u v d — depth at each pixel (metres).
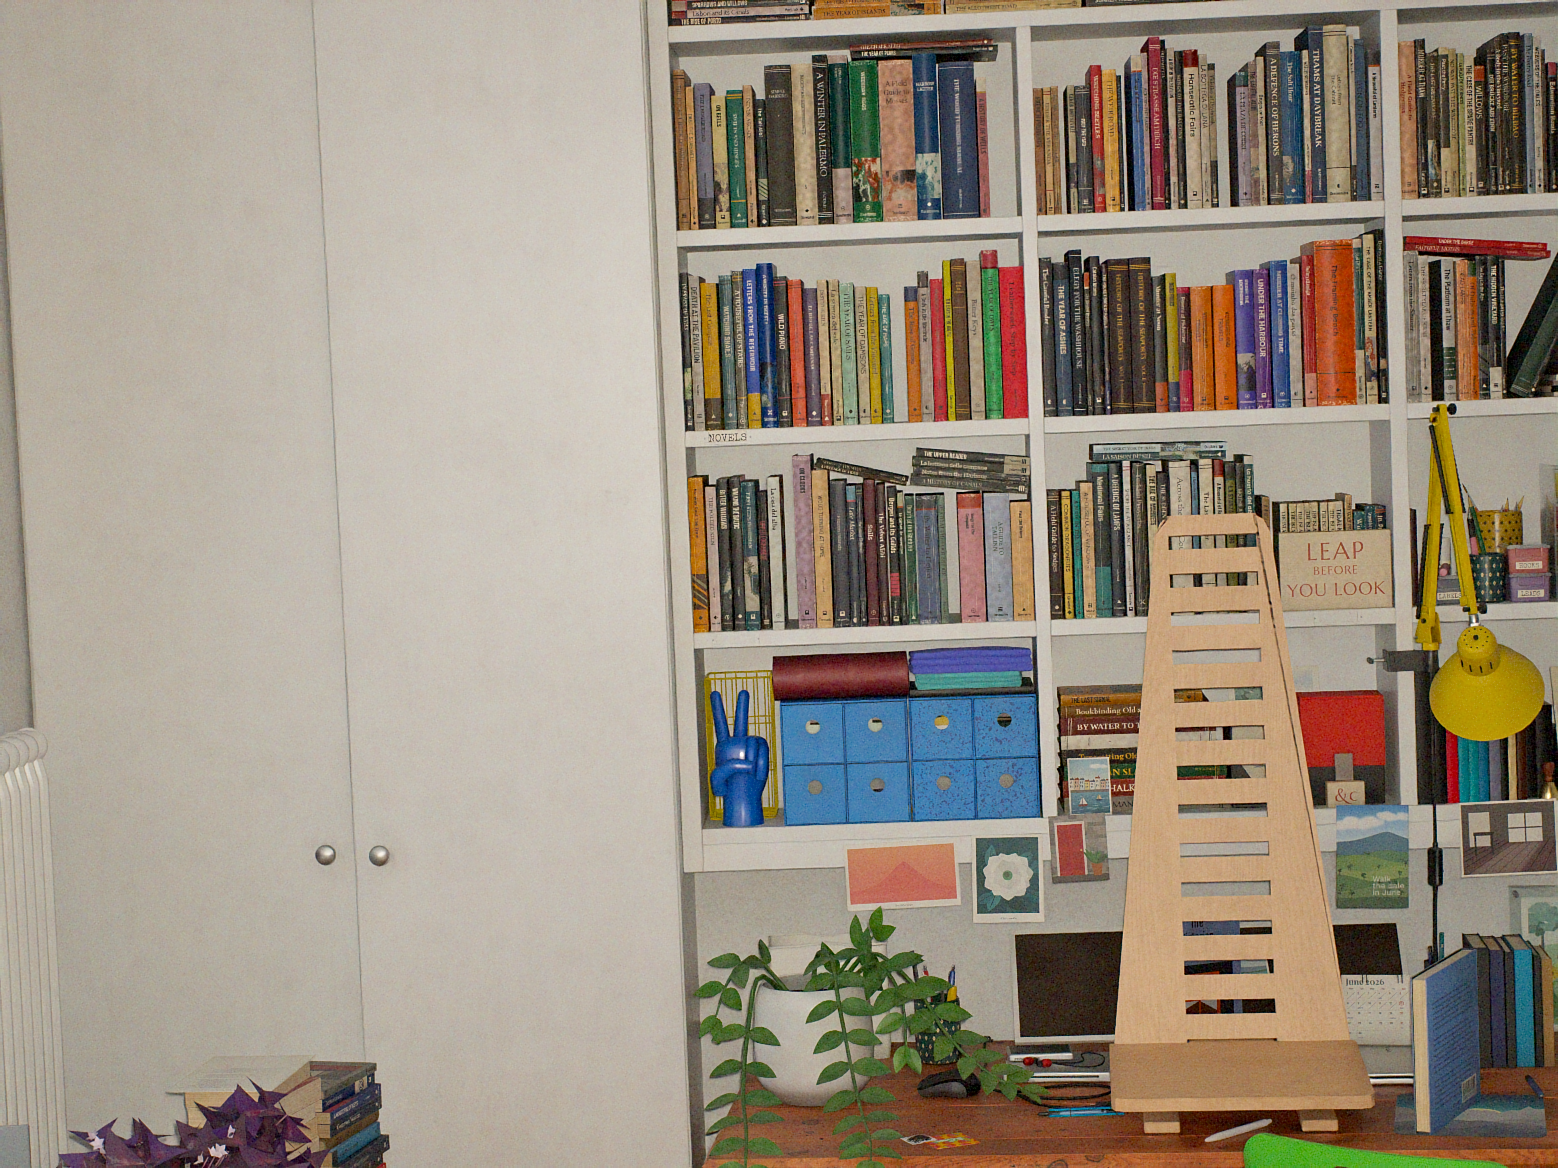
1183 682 4.526
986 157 4.681
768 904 4.993
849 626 4.738
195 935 4.723
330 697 4.690
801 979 4.633
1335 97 4.664
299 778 4.700
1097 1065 4.627
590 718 4.668
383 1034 4.691
